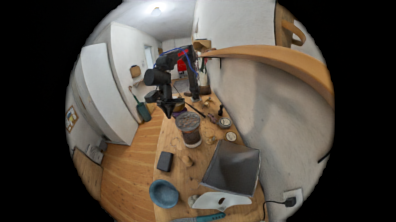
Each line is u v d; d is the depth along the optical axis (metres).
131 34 0.594
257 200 0.115
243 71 0.297
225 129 0.432
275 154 0.158
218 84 0.684
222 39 0.364
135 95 1.306
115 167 0.613
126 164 0.749
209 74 0.933
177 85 3.253
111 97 0.694
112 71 0.602
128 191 0.394
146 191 0.515
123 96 0.984
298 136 0.080
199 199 0.146
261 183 0.183
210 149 0.348
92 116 0.435
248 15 0.082
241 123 0.401
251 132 0.313
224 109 0.573
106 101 0.584
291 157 0.088
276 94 0.156
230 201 0.136
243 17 0.110
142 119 1.536
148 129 1.394
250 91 0.287
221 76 0.575
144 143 1.133
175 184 0.222
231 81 0.438
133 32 0.612
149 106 1.688
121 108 0.961
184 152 0.341
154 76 0.192
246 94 0.320
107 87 0.571
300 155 0.058
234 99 0.447
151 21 0.629
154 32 1.272
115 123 0.777
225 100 0.591
